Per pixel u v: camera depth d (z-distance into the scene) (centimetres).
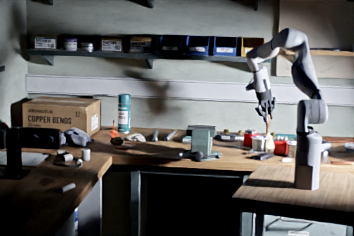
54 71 349.7
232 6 333.4
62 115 321.1
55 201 226.6
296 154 239.7
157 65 343.2
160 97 342.4
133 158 289.3
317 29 328.2
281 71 334.0
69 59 347.6
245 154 297.8
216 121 345.5
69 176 256.8
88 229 292.3
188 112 346.1
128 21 340.5
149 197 349.9
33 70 350.8
